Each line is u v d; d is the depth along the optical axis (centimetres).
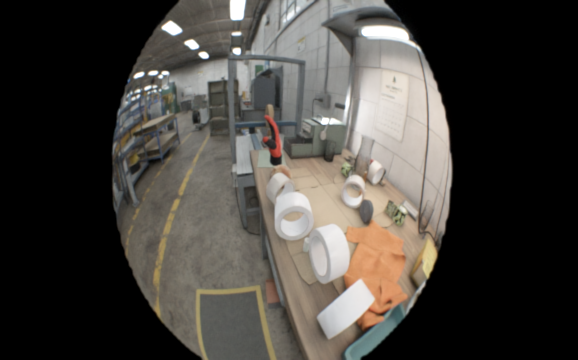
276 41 249.6
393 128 61.7
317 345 16.3
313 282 28.1
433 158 36.2
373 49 61.9
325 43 108.9
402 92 50.4
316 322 20.7
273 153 69.0
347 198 51.7
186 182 210.5
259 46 455.9
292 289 27.1
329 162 81.2
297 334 19.1
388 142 67.0
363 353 9.5
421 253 22.7
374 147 78.4
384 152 70.8
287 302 24.7
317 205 50.2
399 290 19.5
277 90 275.4
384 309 16.7
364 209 43.3
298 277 29.5
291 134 221.7
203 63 986.8
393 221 41.9
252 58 122.8
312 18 117.9
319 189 58.3
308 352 15.2
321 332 18.7
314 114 148.6
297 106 161.4
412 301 12.4
